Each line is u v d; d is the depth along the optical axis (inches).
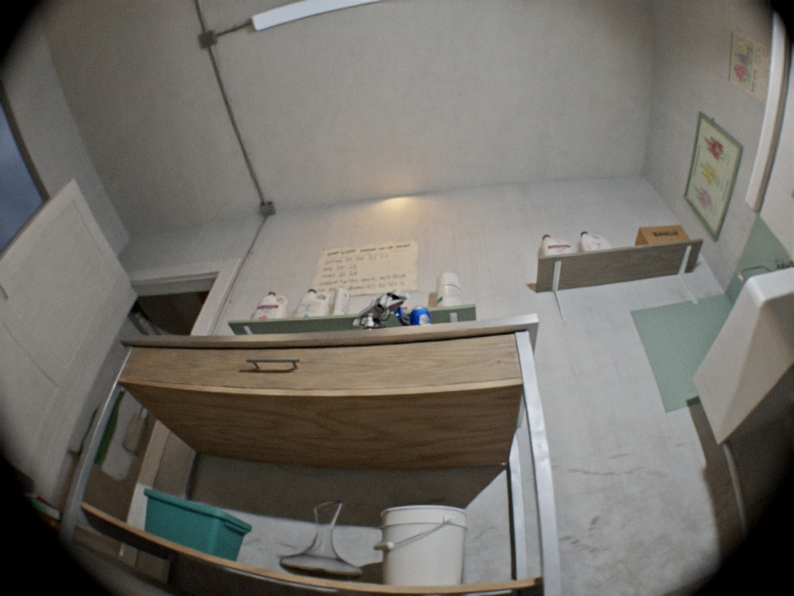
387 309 49.05
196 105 97.66
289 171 112.01
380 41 87.39
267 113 100.16
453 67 91.08
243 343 46.44
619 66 85.68
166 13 78.59
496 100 96.07
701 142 69.53
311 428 46.36
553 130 100.16
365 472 56.75
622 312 70.98
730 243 63.95
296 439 49.28
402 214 108.27
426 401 40.22
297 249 104.26
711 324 62.65
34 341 64.27
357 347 44.82
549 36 83.33
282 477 57.22
